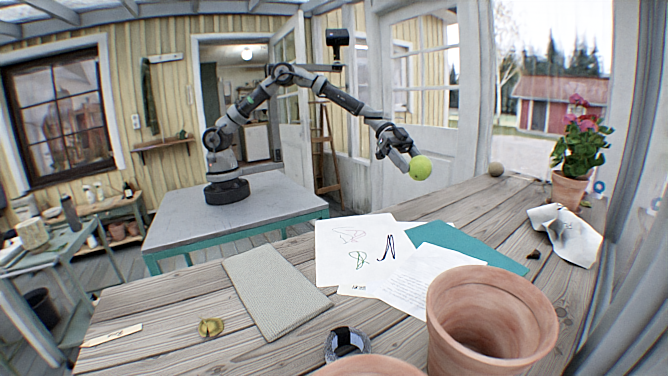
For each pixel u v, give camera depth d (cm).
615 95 59.3
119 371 21.7
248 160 547.7
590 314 42.3
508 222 57.1
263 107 584.3
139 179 211.2
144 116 197.9
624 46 50.3
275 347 29.1
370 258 48.1
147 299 36.0
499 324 22.9
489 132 122.0
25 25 101.6
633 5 42.0
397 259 46.9
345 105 71.2
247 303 36.6
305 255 50.6
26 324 62.0
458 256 45.6
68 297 102.3
